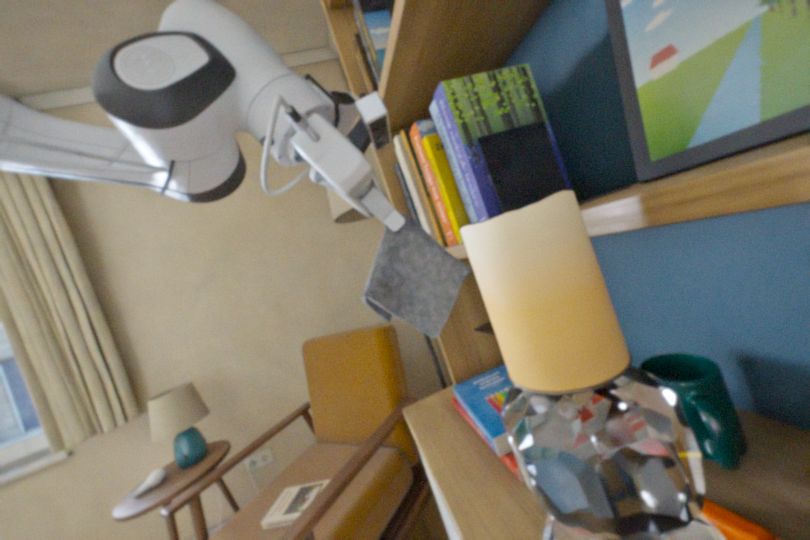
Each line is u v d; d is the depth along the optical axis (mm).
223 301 1828
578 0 438
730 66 220
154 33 268
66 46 1469
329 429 1479
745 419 402
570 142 531
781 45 198
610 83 434
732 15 217
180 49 274
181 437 1444
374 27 599
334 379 1465
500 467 457
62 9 1317
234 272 1852
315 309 1940
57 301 1514
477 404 555
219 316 1818
